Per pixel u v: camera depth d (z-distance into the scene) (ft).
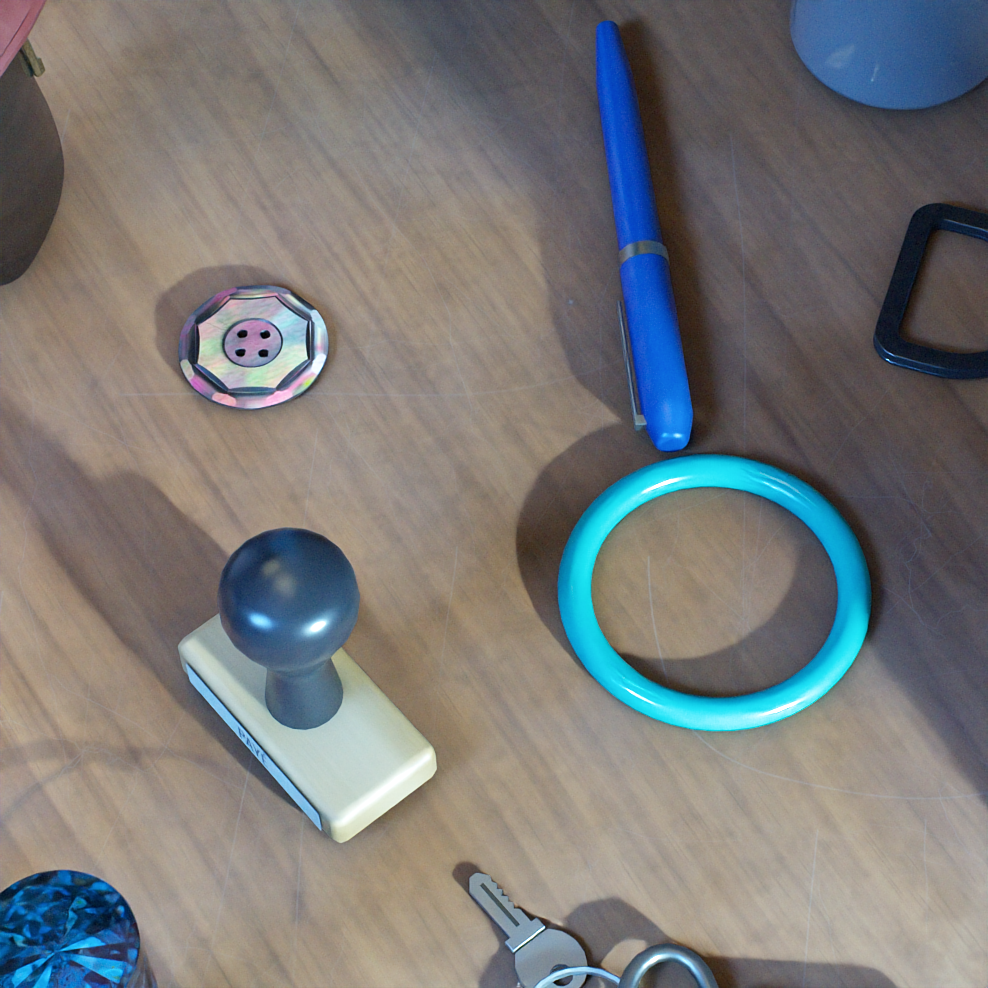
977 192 2.323
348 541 2.150
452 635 2.104
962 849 2.003
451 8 2.441
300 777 1.986
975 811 2.019
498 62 2.407
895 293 2.251
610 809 2.025
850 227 2.305
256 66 2.409
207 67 2.410
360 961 1.964
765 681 2.079
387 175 2.343
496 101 2.384
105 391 2.229
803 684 2.055
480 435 2.201
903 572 2.128
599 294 2.273
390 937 1.974
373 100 2.387
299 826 2.021
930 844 2.006
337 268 2.291
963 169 2.336
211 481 2.182
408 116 2.377
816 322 2.254
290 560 1.860
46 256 2.303
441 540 2.149
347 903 1.988
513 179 2.338
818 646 2.094
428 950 1.968
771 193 2.326
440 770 2.044
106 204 2.331
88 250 2.305
